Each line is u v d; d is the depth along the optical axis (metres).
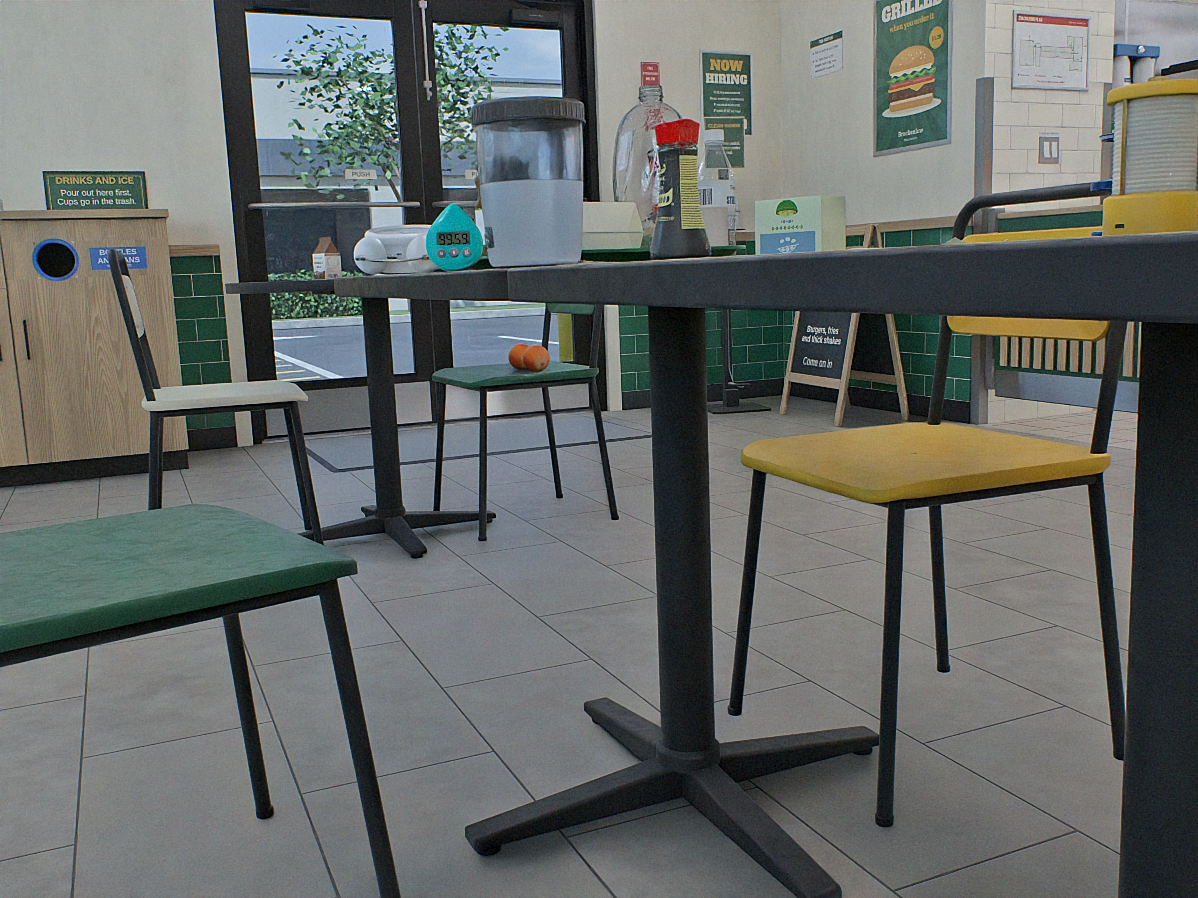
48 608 0.984
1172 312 0.334
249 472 4.350
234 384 3.137
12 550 1.226
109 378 4.254
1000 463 1.503
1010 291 0.394
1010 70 4.670
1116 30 6.005
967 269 0.413
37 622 0.947
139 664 2.176
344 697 1.159
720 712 1.833
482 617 2.391
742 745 1.575
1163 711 0.760
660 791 1.496
